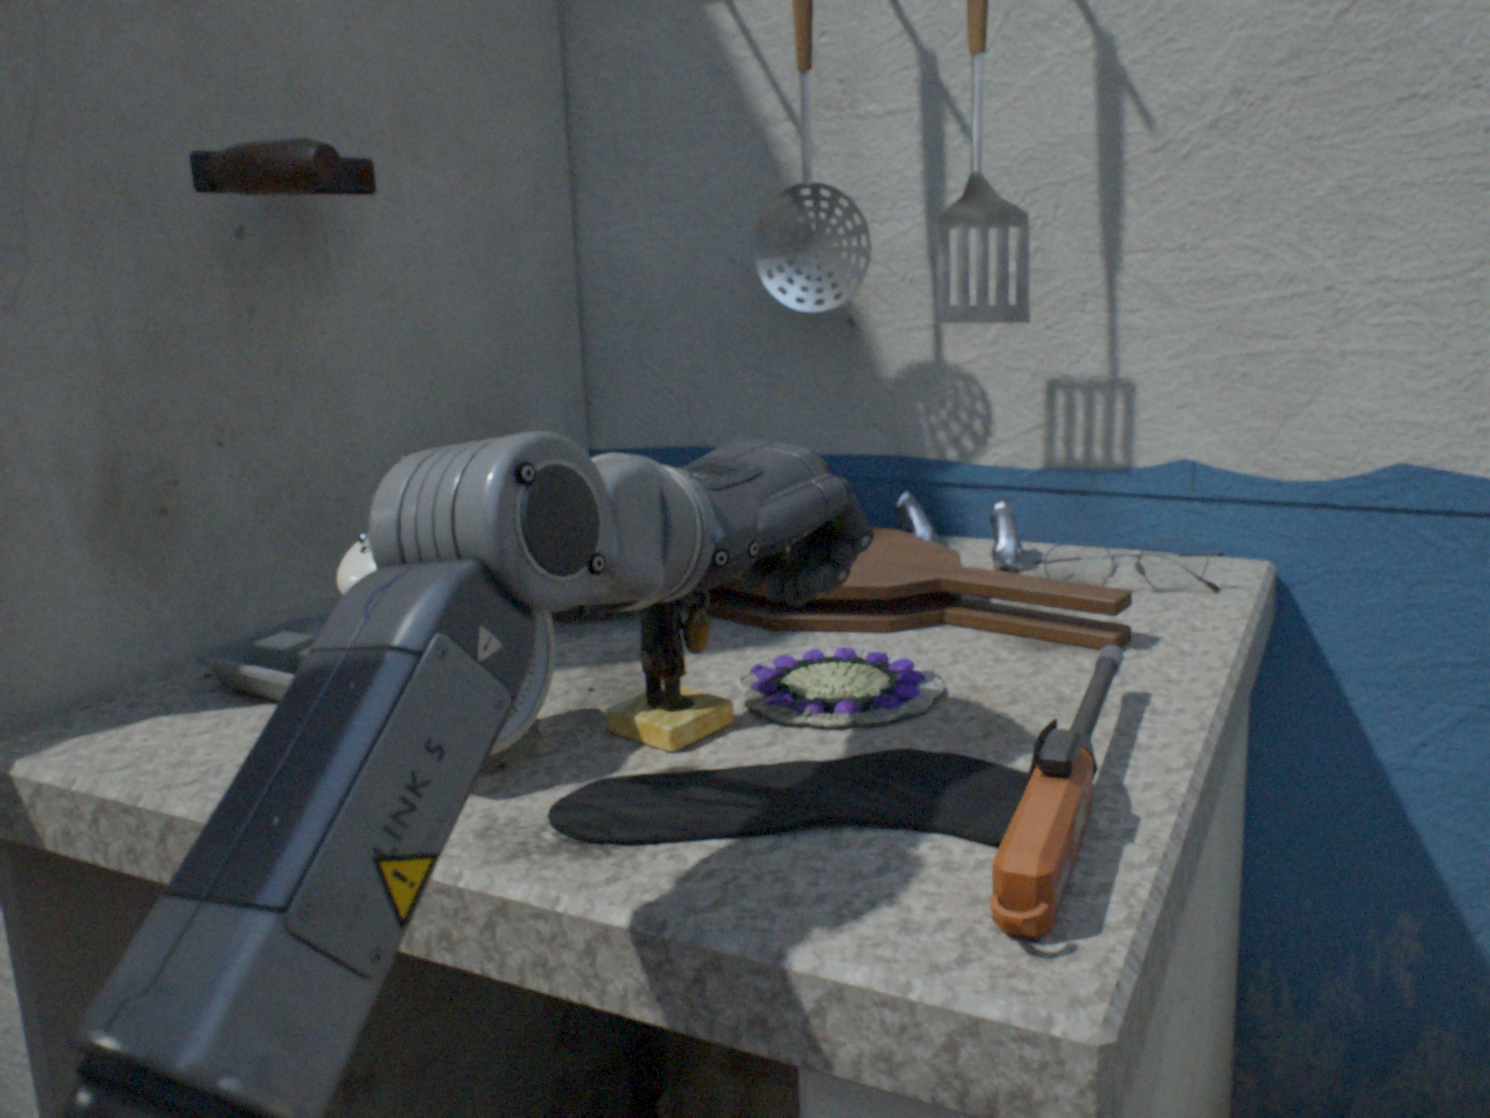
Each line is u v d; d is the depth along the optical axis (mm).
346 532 940
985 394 1039
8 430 704
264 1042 334
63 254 727
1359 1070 1016
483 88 1049
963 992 436
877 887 507
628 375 1191
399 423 983
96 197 743
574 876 525
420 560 438
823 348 1096
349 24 912
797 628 831
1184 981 708
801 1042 466
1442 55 848
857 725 669
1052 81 964
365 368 947
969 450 1055
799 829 558
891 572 842
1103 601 765
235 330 838
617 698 723
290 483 889
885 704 683
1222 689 703
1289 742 987
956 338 1040
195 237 806
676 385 1170
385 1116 1017
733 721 678
